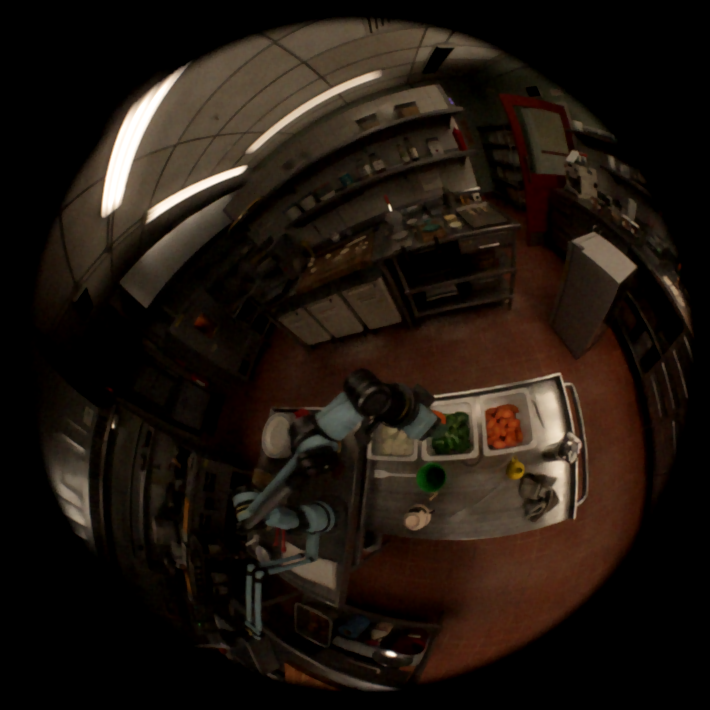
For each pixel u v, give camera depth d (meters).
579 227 0.723
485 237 0.973
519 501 0.320
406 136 0.881
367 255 1.314
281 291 1.707
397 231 1.402
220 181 1.948
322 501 0.579
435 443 0.524
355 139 0.817
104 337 1.309
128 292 1.028
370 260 1.295
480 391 0.555
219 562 0.860
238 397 2.979
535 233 1.468
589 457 0.531
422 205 1.426
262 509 0.182
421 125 0.757
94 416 0.404
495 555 0.572
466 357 1.507
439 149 0.840
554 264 1.356
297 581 0.411
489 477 0.416
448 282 1.383
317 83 0.595
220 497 1.410
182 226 1.589
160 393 2.857
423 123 0.735
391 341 2.003
